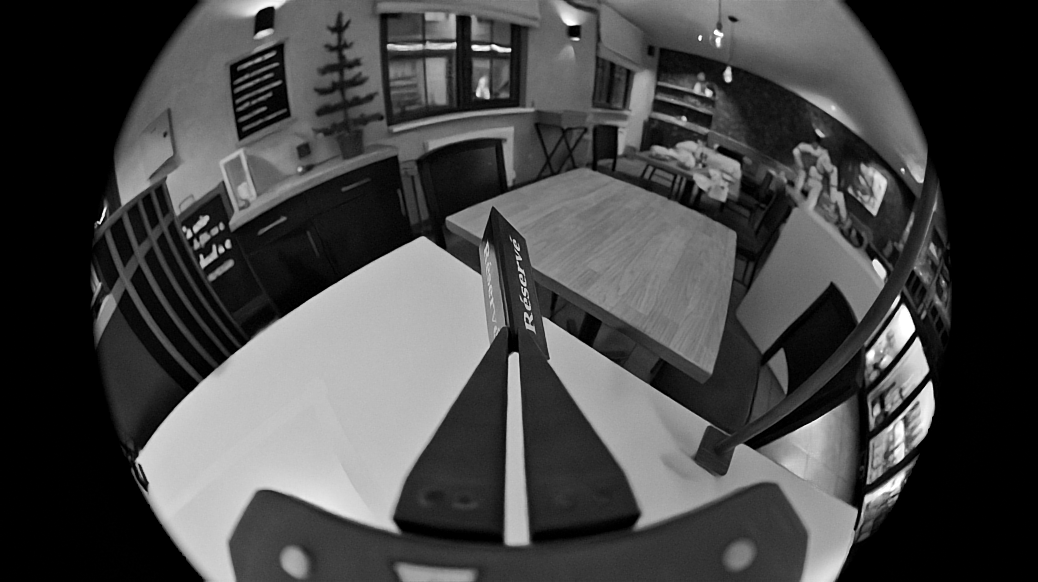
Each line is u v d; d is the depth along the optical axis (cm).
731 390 59.4
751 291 127.3
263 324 123.2
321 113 87.3
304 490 19.6
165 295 23.5
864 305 45.6
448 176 101.8
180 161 39.3
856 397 71.4
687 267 55.2
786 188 208.4
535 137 251.8
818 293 76.6
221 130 56.5
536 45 181.5
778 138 269.6
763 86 235.5
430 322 43.5
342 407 30.3
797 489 16.3
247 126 69.6
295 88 81.5
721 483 22.3
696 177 120.4
